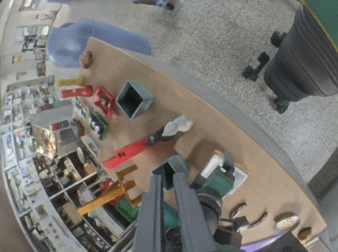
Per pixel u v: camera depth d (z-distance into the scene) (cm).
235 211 38.9
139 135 50.6
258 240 37.6
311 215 23.7
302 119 79.8
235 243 35.2
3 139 118.4
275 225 32.7
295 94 43.4
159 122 44.6
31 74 325.1
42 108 193.1
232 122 34.0
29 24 175.9
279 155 58.2
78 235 133.9
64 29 49.6
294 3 40.8
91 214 137.1
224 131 35.4
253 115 103.5
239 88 103.3
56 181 163.3
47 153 182.9
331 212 40.7
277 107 86.4
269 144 62.9
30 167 140.1
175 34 113.6
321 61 18.3
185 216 7.3
